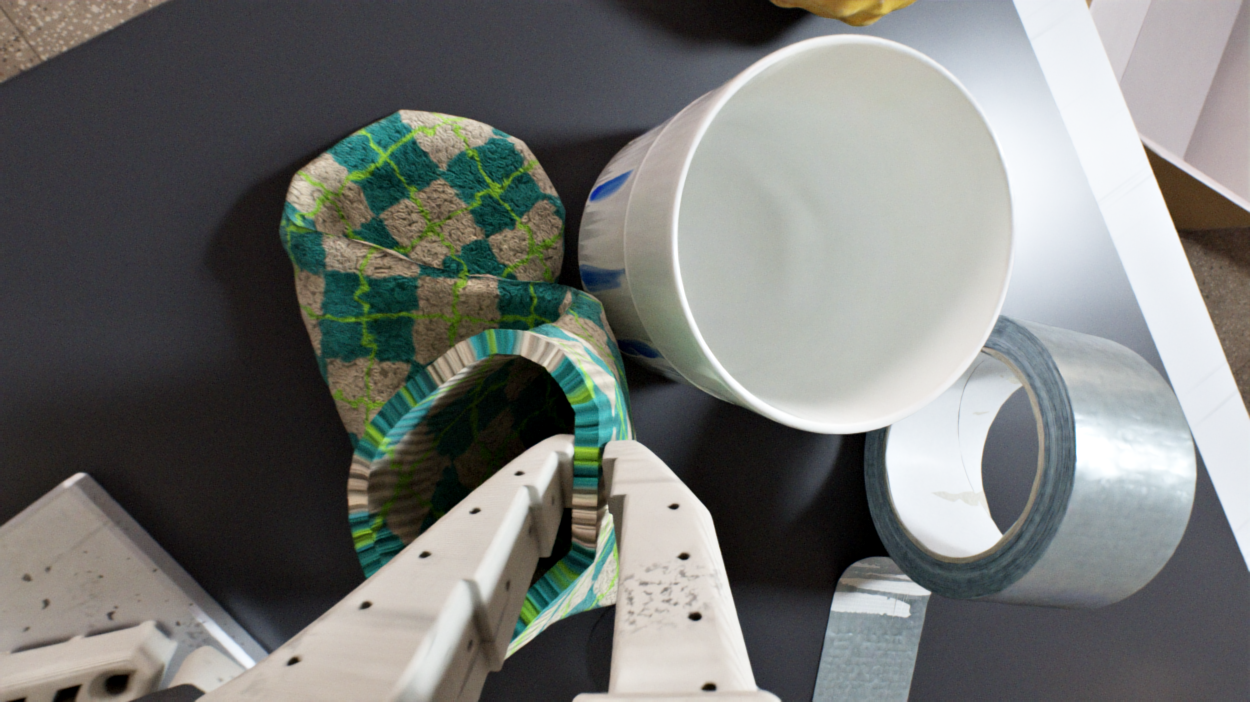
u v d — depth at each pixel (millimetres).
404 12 209
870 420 157
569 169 225
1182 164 929
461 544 99
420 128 205
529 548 112
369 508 133
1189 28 1225
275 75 202
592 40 224
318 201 195
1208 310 1294
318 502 214
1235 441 315
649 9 228
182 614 195
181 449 203
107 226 194
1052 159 273
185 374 202
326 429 213
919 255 189
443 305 189
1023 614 288
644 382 238
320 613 217
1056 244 277
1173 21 1215
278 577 213
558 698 239
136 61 192
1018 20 264
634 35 227
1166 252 296
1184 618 311
